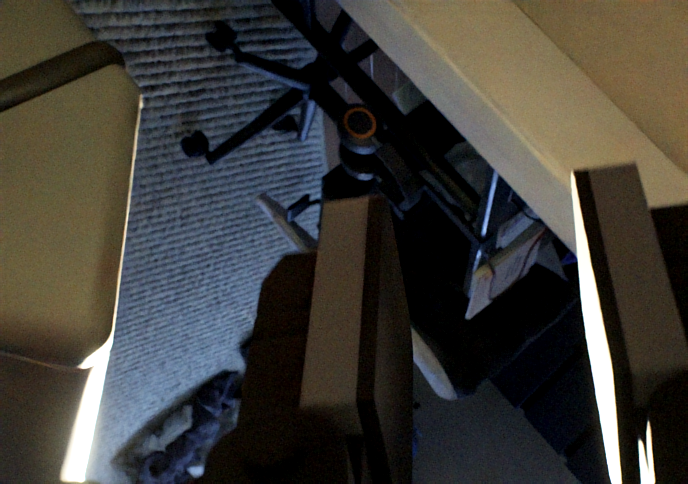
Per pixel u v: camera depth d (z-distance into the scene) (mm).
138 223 2969
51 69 1087
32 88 1074
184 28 2421
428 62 1682
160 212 3004
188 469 4502
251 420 108
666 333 108
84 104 1085
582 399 4355
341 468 100
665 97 1604
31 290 980
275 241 3699
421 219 2610
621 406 107
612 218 124
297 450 101
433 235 2656
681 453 95
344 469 100
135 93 1115
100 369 1029
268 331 126
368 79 2308
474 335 2653
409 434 134
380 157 2057
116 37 2286
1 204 1014
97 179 1049
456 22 1629
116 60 1120
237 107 2849
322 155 3408
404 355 138
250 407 117
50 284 987
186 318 3684
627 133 1570
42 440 1119
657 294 113
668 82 1610
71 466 1174
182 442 4271
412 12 1637
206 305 3721
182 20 2395
